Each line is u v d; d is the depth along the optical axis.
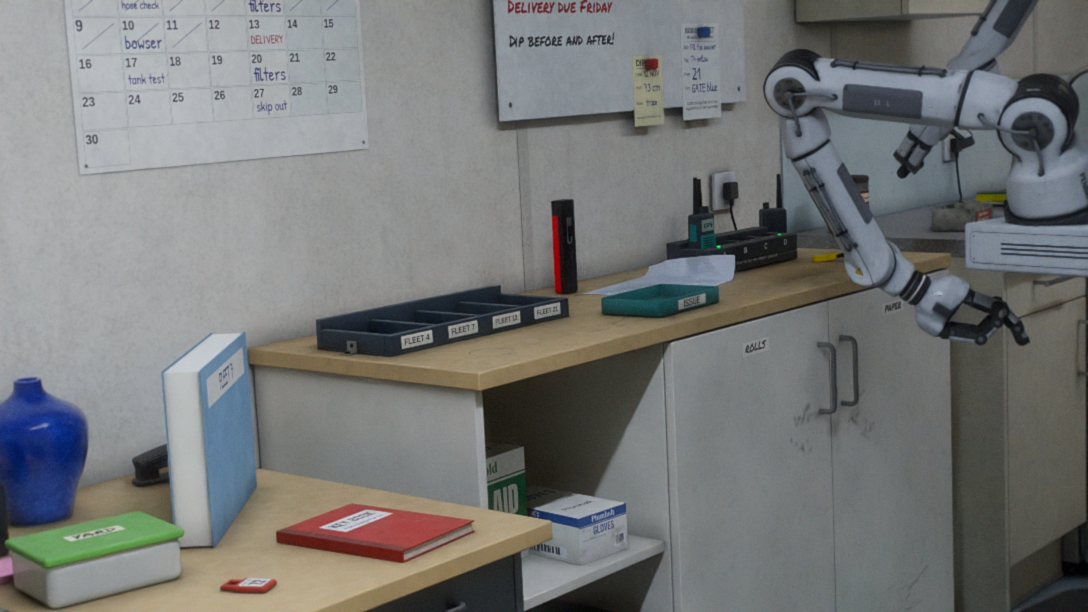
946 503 3.578
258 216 2.728
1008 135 2.657
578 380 2.895
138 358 2.559
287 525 2.210
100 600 1.924
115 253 2.516
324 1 2.812
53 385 2.445
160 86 2.561
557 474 2.958
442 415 2.459
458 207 3.100
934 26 4.536
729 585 2.930
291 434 2.691
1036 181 2.661
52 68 2.415
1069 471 3.987
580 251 3.390
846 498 3.238
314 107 2.807
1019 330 2.895
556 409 2.938
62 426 2.243
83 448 2.280
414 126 2.998
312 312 2.831
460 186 3.101
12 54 2.364
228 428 2.241
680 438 2.789
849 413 3.230
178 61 2.585
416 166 3.007
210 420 2.128
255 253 2.727
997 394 3.687
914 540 3.471
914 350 3.426
